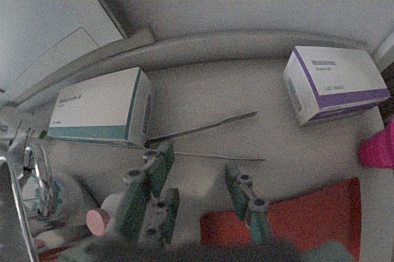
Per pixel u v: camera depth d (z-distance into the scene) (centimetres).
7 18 8.9
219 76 27.1
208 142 23.5
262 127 22.7
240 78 26.2
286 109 22.8
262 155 21.3
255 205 8.6
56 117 23.5
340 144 18.6
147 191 8.6
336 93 14.1
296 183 18.7
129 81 21.5
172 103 26.9
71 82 30.2
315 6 15.2
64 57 21.6
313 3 14.9
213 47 24.9
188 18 21.1
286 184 19.1
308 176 18.6
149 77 30.0
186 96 26.9
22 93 30.9
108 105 20.8
